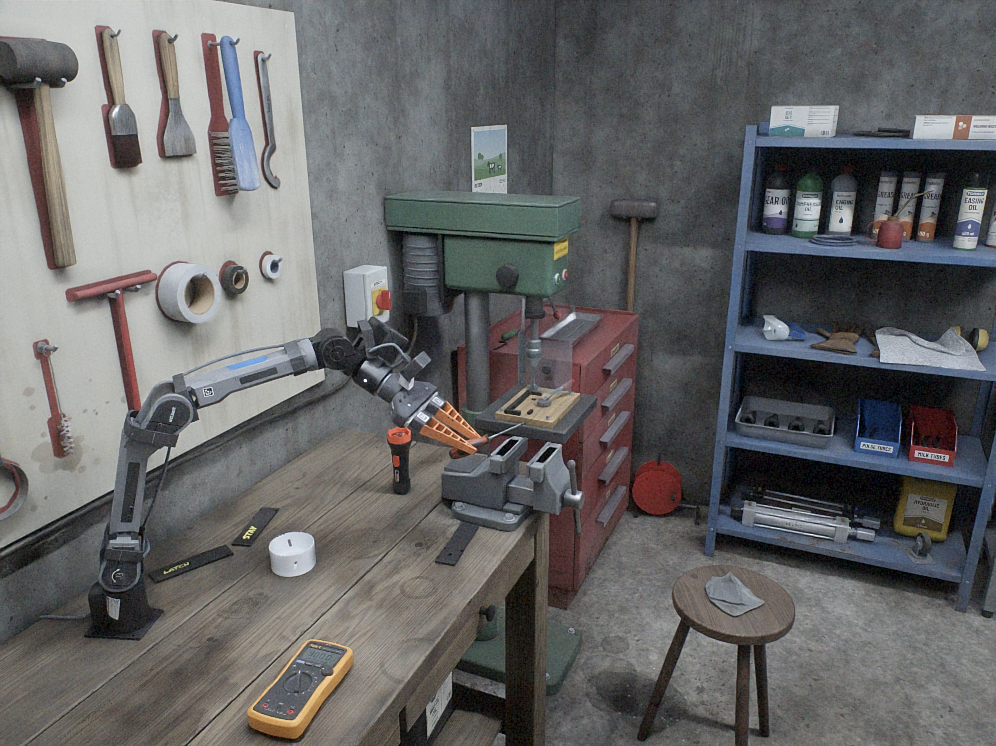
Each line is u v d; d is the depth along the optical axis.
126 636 1.286
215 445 1.644
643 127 3.118
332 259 1.976
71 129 1.254
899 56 2.690
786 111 2.617
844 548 2.910
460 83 2.475
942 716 2.303
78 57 1.249
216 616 1.343
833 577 2.973
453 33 2.392
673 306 3.292
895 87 2.722
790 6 2.779
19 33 1.158
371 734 1.110
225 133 1.511
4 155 1.161
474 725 2.020
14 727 1.107
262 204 1.685
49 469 1.299
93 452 1.374
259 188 1.670
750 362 3.229
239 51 1.565
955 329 2.703
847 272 2.970
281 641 1.280
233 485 1.748
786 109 2.615
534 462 1.567
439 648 1.289
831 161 2.876
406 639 1.282
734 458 3.383
